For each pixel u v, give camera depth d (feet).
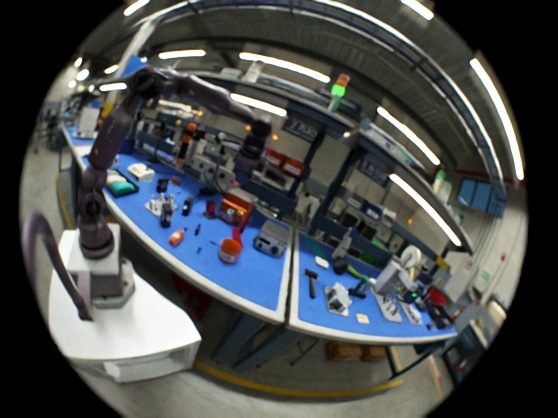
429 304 2.083
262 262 1.918
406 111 6.054
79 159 1.298
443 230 8.131
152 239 1.303
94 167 0.560
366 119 2.724
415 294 2.052
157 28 5.446
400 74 4.989
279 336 1.443
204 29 6.068
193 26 4.997
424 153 13.043
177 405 0.802
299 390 2.001
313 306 1.519
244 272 1.608
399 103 5.997
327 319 1.383
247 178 1.311
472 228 4.882
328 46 7.335
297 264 2.234
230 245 1.749
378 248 3.312
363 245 3.352
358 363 2.972
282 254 2.279
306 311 1.413
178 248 1.420
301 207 12.052
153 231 1.402
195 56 13.860
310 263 2.404
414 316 1.680
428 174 9.701
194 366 1.861
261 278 1.638
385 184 12.991
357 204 2.493
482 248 3.433
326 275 2.252
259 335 3.374
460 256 5.426
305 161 3.190
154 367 1.165
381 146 1.951
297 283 1.820
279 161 2.686
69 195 2.588
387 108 6.756
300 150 13.575
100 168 0.608
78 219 0.550
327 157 13.371
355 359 3.139
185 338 1.038
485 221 3.609
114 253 0.867
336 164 13.401
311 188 14.303
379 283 2.208
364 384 2.117
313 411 1.385
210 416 0.866
